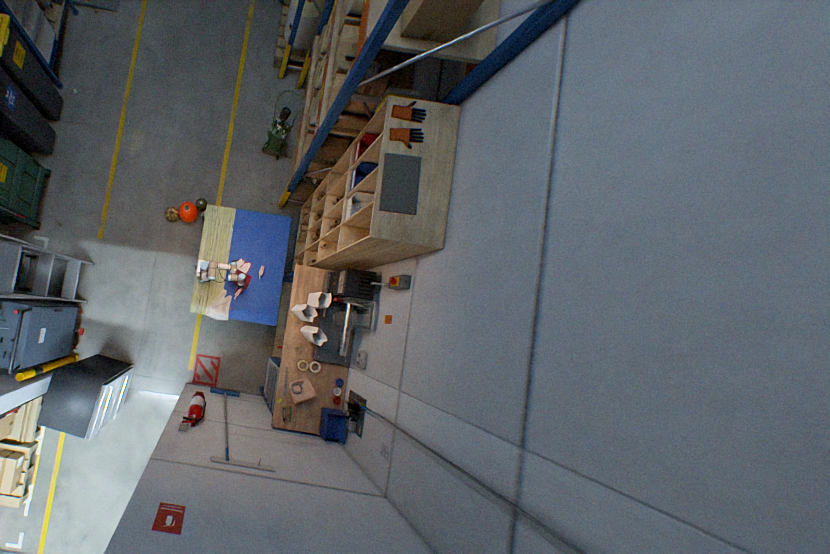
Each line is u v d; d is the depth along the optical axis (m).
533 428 0.884
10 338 2.139
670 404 0.631
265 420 2.318
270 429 2.150
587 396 0.771
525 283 0.978
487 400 1.044
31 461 2.965
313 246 2.393
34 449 2.914
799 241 0.517
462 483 1.088
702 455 0.580
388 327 1.726
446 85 1.559
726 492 0.548
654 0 0.767
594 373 0.764
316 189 2.517
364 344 1.973
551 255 0.913
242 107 3.176
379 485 1.570
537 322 0.922
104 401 2.280
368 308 1.999
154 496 1.221
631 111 0.777
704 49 0.666
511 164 1.102
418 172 1.392
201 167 3.138
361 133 1.711
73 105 3.169
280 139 2.836
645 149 0.737
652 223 0.703
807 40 0.541
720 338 0.582
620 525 0.675
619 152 0.788
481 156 1.249
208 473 1.453
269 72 3.199
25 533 2.927
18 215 2.699
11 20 2.440
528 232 0.996
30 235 3.090
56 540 2.924
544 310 0.907
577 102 0.911
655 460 0.639
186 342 3.036
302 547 1.077
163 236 3.096
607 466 0.712
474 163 1.281
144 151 3.145
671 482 0.613
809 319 0.497
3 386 2.133
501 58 1.176
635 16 0.801
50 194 3.115
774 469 0.506
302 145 2.517
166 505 1.177
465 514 1.056
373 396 1.765
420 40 1.265
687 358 0.618
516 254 1.025
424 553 1.148
